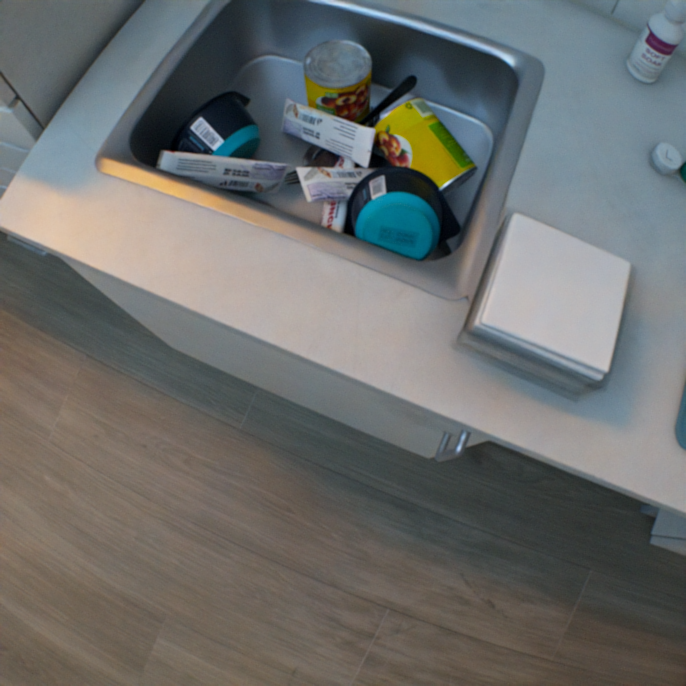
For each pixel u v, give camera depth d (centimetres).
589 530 113.0
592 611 108.4
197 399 122.6
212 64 61.0
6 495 118.0
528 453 45.4
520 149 50.2
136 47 55.3
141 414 122.1
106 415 122.2
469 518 114.9
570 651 106.4
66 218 50.1
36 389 124.1
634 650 105.2
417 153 55.9
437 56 57.5
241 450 119.8
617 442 43.7
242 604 111.8
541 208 48.9
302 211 63.0
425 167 56.0
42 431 121.6
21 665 107.5
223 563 114.0
